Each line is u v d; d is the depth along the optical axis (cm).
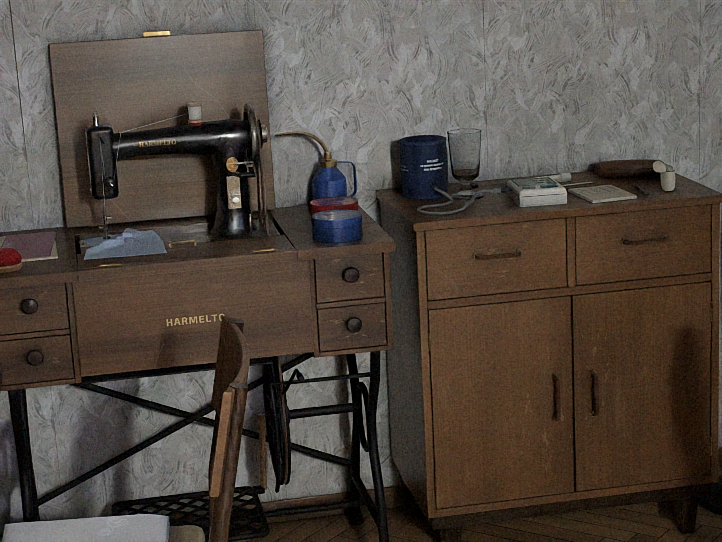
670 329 344.4
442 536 349.9
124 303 312.4
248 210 335.4
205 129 329.3
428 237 328.5
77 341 313.1
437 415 338.4
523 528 367.7
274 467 355.2
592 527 366.4
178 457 370.1
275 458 356.7
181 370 320.2
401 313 351.0
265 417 351.7
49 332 311.6
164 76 345.3
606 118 371.3
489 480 344.4
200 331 316.8
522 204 336.3
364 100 358.8
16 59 341.2
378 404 376.9
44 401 360.7
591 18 364.8
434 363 335.4
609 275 338.6
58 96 341.6
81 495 367.6
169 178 349.2
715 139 377.9
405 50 358.0
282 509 352.2
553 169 371.7
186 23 346.9
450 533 348.2
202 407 368.4
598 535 361.8
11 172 347.1
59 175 349.2
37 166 347.8
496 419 341.3
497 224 330.9
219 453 221.4
